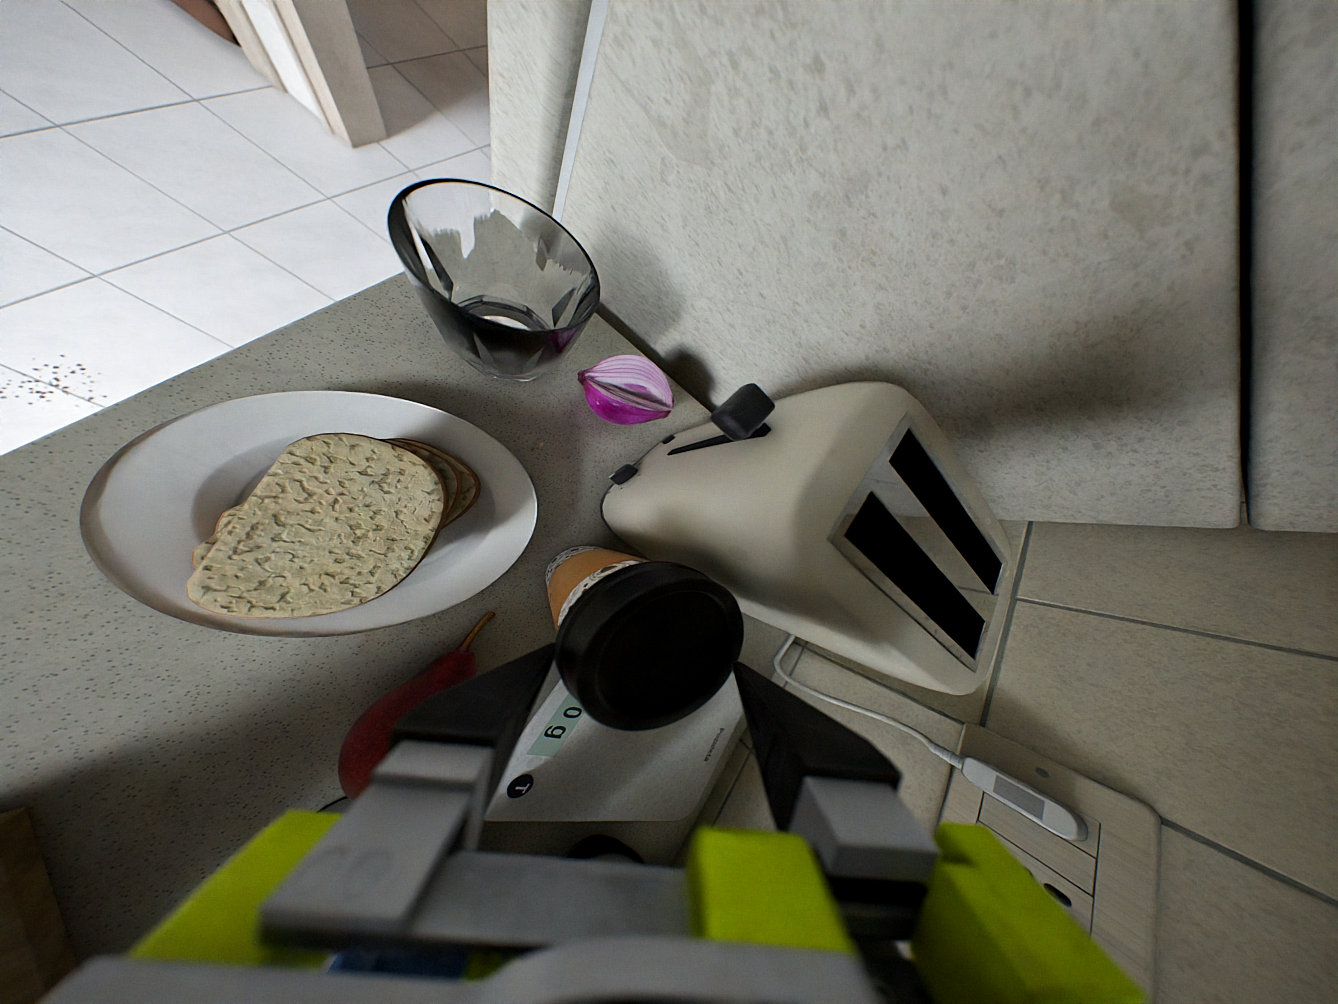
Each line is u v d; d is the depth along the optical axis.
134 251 0.692
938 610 0.205
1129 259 0.128
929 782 0.231
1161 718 0.191
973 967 0.053
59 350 0.643
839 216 0.157
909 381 0.220
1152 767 0.182
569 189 0.207
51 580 0.142
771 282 0.202
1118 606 0.236
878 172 0.138
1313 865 0.141
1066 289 0.144
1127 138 0.105
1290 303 0.120
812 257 0.179
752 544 0.117
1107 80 0.098
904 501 0.141
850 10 0.107
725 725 0.304
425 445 0.192
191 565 0.152
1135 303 0.138
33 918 0.132
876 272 0.171
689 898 0.055
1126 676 0.211
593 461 0.267
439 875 0.055
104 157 0.677
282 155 0.810
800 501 0.109
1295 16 0.081
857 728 0.281
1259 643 0.190
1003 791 0.192
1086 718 0.208
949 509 0.183
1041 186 0.122
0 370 0.611
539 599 0.242
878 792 0.075
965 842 0.066
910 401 0.150
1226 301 0.127
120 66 0.691
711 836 0.058
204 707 0.162
